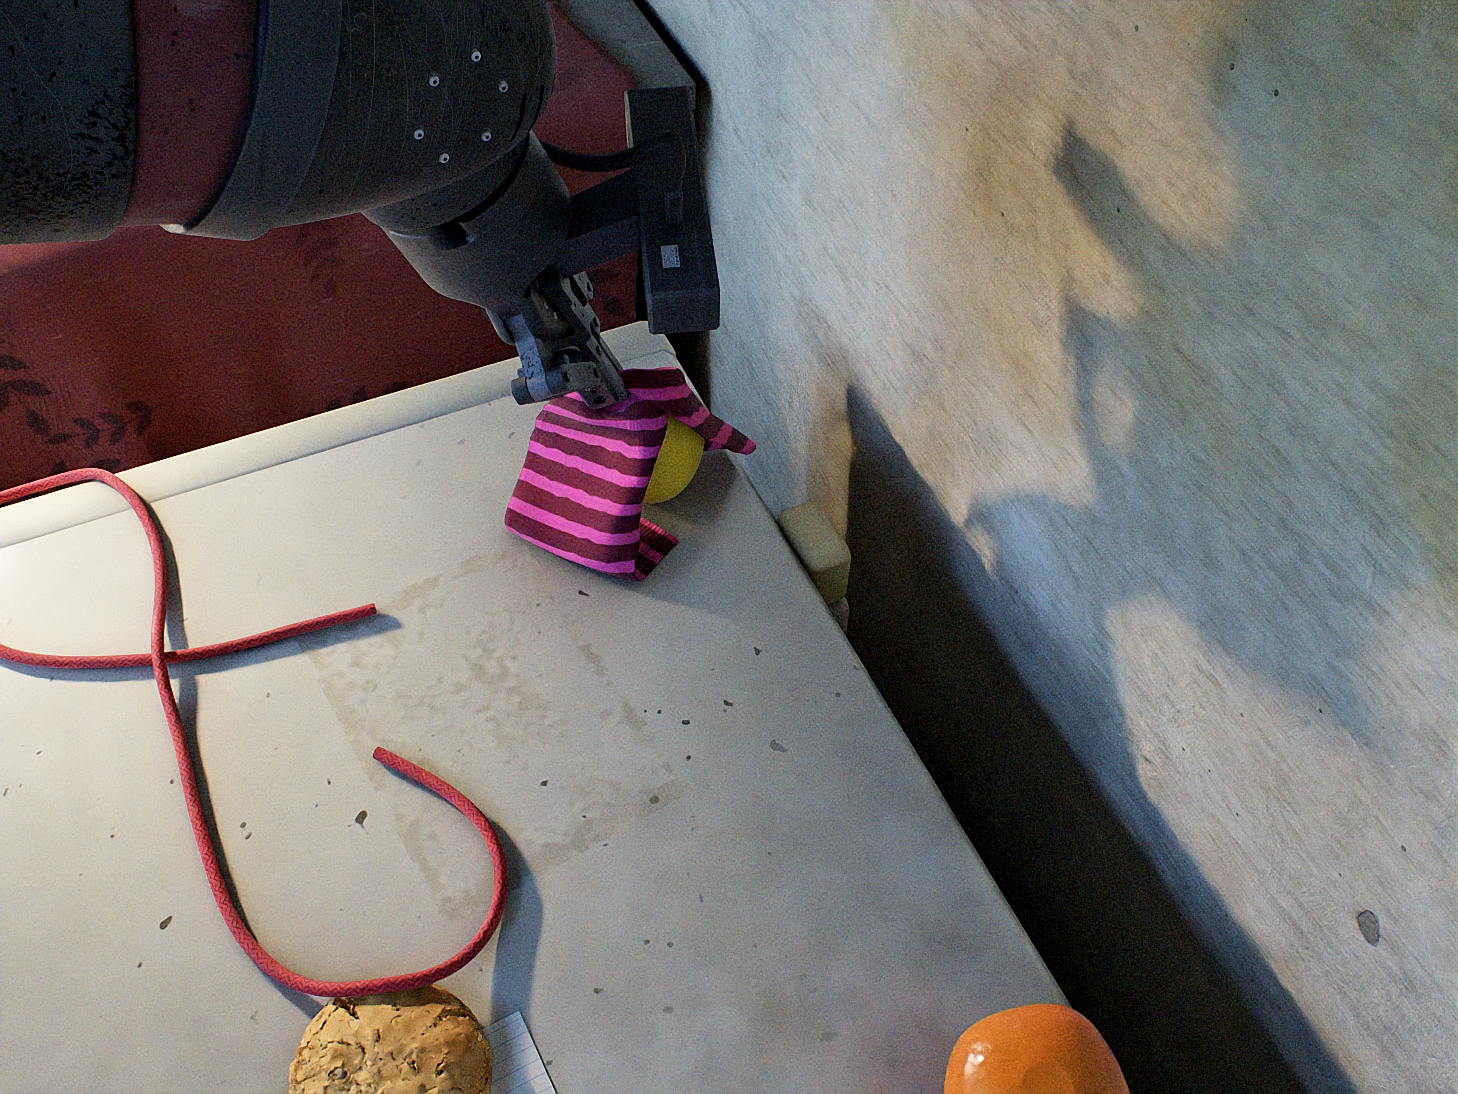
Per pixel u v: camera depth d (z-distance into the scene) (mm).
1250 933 670
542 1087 573
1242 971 689
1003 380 720
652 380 694
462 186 523
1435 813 518
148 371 937
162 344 930
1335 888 593
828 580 770
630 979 604
